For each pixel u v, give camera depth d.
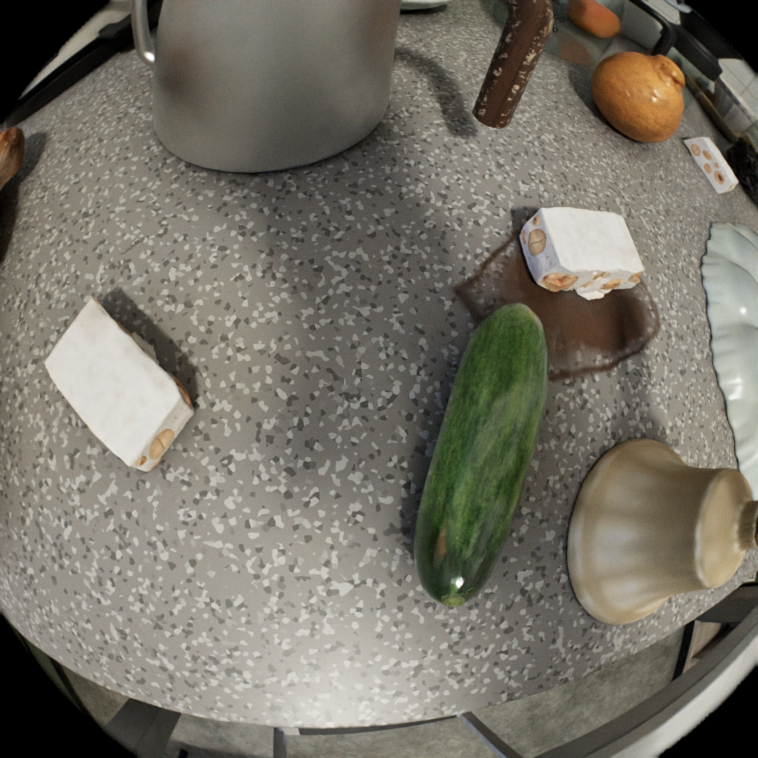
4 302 0.118
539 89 0.225
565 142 0.211
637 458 0.150
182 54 0.101
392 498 0.138
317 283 0.153
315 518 0.130
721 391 0.189
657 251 0.204
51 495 0.108
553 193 0.194
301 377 0.142
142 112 0.158
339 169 0.169
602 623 0.139
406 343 0.154
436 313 0.160
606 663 0.134
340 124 0.152
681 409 0.177
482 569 0.111
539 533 0.145
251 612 0.117
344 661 0.118
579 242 0.156
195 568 0.117
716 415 0.183
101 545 0.109
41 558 0.099
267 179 0.161
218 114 0.127
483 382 0.125
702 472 0.120
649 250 0.202
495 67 0.129
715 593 0.155
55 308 0.126
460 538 0.111
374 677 0.118
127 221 0.142
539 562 0.142
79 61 0.137
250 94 0.121
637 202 0.212
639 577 0.122
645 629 0.142
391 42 0.136
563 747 0.117
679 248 0.211
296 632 0.118
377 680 0.118
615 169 0.216
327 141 0.156
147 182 0.149
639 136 0.218
